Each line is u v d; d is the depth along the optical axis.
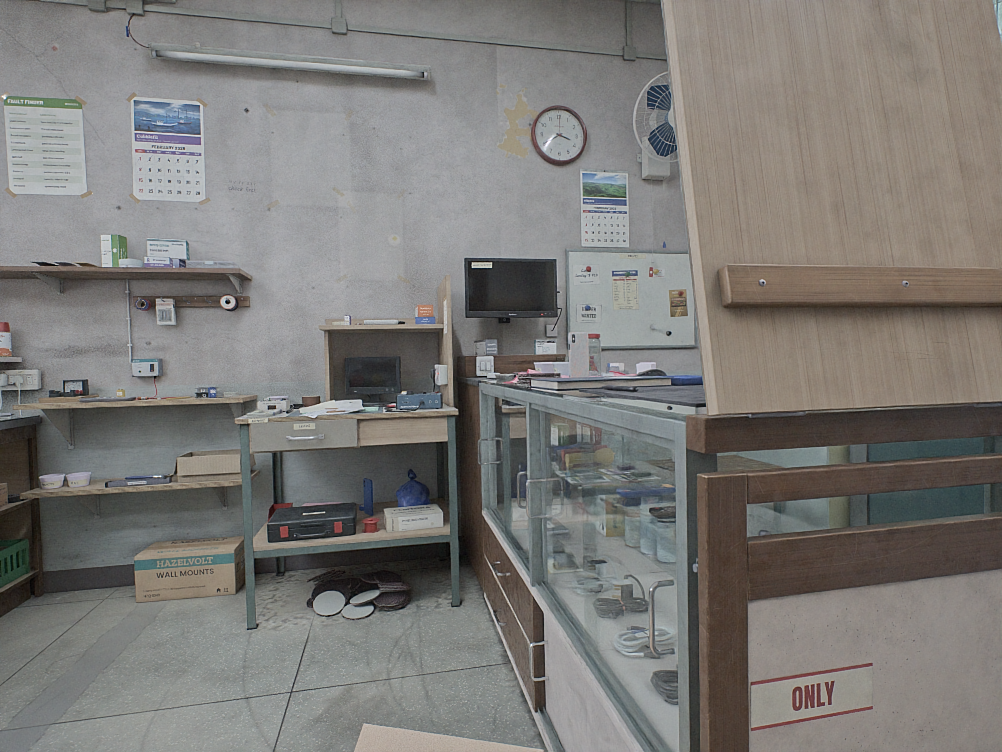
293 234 2.630
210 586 2.382
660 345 3.003
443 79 2.752
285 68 2.556
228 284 2.578
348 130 2.668
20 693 1.696
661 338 3.006
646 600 1.254
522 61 2.830
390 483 2.749
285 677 1.751
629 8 2.925
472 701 1.605
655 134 2.985
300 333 2.647
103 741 1.467
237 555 2.436
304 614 2.194
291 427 2.069
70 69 2.429
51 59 2.413
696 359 3.067
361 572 2.626
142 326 2.510
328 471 2.689
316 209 2.648
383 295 2.720
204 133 2.542
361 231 2.692
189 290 2.546
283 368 2.636
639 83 2.960
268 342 2.619
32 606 2.327
